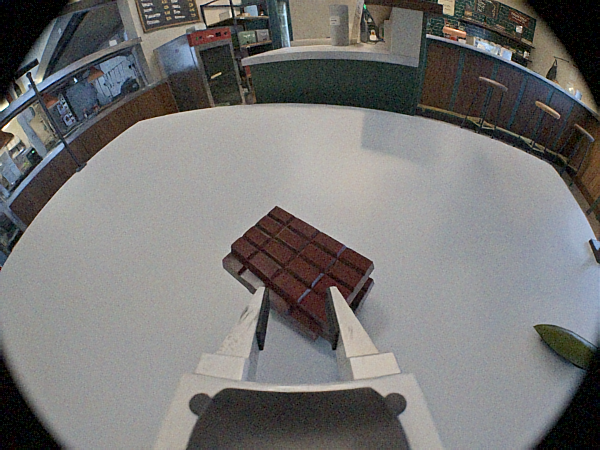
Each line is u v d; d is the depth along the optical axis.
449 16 2.031
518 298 0.165
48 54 0.783
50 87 0.649
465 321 0.168
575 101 0.808
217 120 0.590
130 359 0.171
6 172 2.246
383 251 0.237
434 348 0.159
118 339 0.185
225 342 0.072
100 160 0.621
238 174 0.368
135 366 0.166
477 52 1.301
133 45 1.150
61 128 3.088
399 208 0.278
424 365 0.151
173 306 0.215
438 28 2.340
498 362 0.130
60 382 0.128
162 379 0.159
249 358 0.067
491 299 0.175
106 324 0.198
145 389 0.150
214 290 0.226
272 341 0.186
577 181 1.221
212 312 0.209
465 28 2.055
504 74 1.290
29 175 0.616
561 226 0.209
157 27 1.231
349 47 0.633
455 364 0.144
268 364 0.172
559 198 0.252
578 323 0.106
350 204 0.291
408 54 0.445
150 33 1.218
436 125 0.456
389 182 0.315
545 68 1.348
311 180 0.333
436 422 0.113
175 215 0.317
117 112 1.161
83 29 1.147
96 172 0.542
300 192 0.317
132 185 0.412
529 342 0.128
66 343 0.171
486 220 0.246
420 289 0.201
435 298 0.192
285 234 0.174
